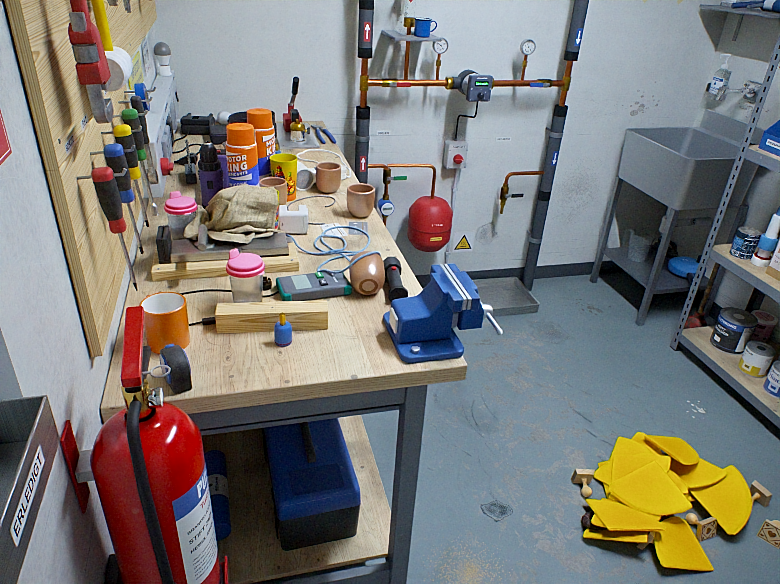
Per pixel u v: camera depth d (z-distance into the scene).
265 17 2.378
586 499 1.977
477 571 1.767
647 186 2.839
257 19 2.375
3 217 0.651
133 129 1.199
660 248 2.795
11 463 0.537
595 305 3.150
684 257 3.071
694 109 3.081
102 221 1.040
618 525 1.817
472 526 1.904
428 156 2.847
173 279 1.361
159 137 1.628
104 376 1.048
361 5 2.332
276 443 1.589
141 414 0.788
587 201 3.202
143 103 1.369
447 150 2.799
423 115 2.740
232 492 1.665
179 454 0.801
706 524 1.884
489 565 1.786
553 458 2.179
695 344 2.697
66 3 0.917
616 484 2.003
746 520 1.894
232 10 2.338
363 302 1.321
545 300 3.168
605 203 3.238
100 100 0.837
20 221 0.701
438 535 1.868
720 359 2.605
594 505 1.935
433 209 2.765
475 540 1.859
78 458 0.832
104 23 0.945
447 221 2.800
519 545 1.852
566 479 2.095
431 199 2.812
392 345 1.185
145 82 1.921
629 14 2.742
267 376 1.081
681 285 2.959
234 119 1.889
